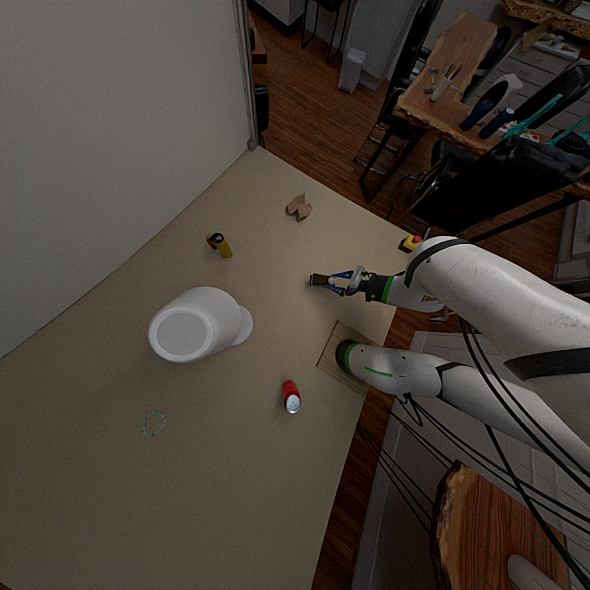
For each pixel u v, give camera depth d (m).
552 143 1.169
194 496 0.480
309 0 2.659
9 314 0.480
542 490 0.722
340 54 2.792
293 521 0.491
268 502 0.494
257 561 0.464
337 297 0.709
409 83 1.523
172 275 0.646
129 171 0.515
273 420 0.549
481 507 0.634
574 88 1.297
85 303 0.583
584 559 0.630
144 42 0.436
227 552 0.461
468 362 1.113
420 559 0.893
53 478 0.465
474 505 0.633
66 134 0.401
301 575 0.468
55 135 0.391
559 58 1.949
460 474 0.656
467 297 0.244
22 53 0.335
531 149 0.944
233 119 0.731
